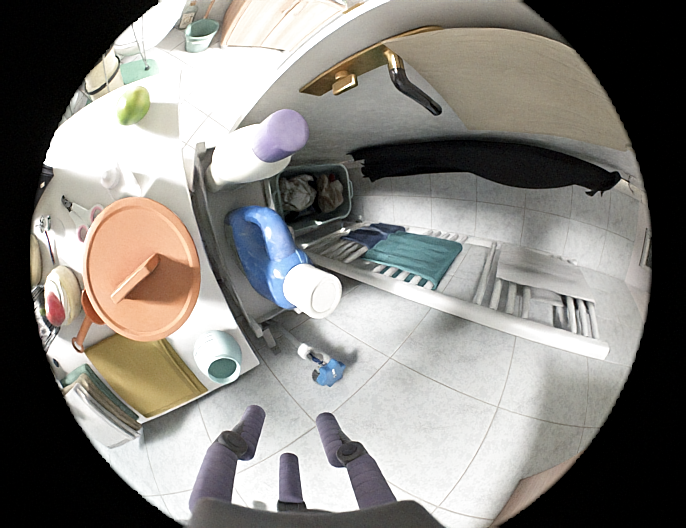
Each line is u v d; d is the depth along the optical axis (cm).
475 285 52.7
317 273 20.6
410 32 8.9
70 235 6.4
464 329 38.6
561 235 47.1
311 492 12.9
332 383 30.1
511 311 29.7
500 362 27.2
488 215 74.3
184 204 19.8
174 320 13.0
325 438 7.5
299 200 102.5
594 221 29.9
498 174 42.4
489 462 10.8
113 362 11.3
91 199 8.8
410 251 59.8
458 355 32.7
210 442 18.5
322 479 15.2
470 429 17.9
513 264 40.5
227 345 22.3
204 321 24.2
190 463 12.5
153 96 11.0
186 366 21.8
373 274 54.9
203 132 72.6
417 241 65.1
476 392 23.8
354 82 17.4
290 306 25.1
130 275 8.7
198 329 23.6
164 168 16.4
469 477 10.0
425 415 23.2
